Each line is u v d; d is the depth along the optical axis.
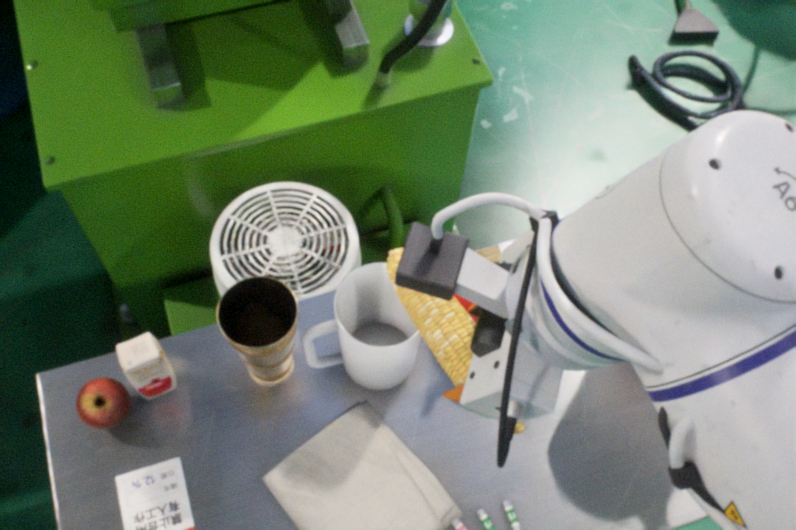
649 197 0.396
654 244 0.392
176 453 0.964
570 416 1.001
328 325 0.900
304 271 1.400
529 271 0.489
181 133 1.380
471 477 0.960
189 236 1.589
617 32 2.488
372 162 1.574
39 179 2.165
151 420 0.982
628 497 0.955
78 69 1.440
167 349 1.027
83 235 2.086
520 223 2.145
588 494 0.955
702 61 2.441
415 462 0.964
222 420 0.985
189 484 0.947
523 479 0.961
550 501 0.950
